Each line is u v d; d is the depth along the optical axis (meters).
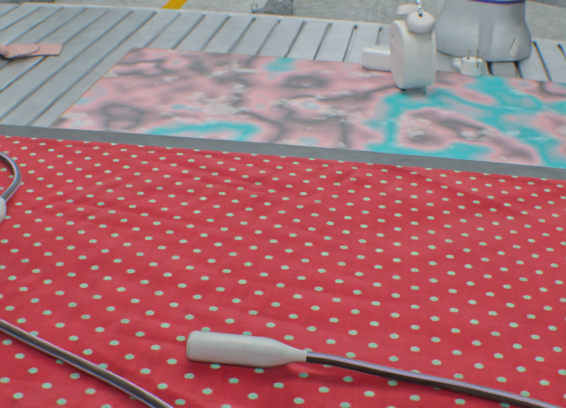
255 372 0.403
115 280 0.469
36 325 0.428
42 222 0.523
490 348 0.426
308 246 0.510
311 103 1.513
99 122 1.401
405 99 1.553
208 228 0.524
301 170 0.603
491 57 1.782
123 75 1.612
